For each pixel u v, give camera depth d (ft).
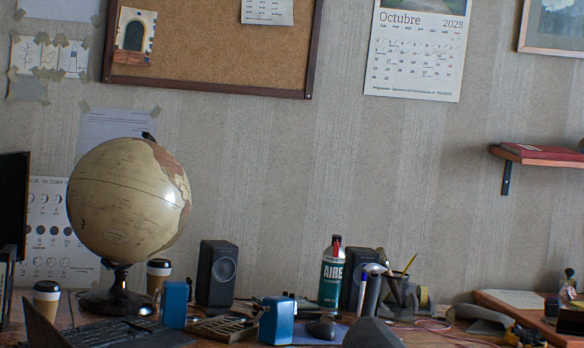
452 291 15.566
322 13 14.604
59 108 13.908
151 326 12.603
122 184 12.792
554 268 15.922
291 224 14.855
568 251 15.944
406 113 15.068
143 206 12.804
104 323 12.511
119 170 12.838
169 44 14.115
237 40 14.327
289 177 14.767
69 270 14.187
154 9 14.014
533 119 15.551
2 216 13.079
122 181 12.800
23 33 13.688
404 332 13.767
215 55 14.280
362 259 14.206
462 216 15.463
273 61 14.480
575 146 15.766
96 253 13.125
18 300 13.249
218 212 14.584
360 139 14.950
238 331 12.791
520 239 15.730
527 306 15.042
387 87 14.940
